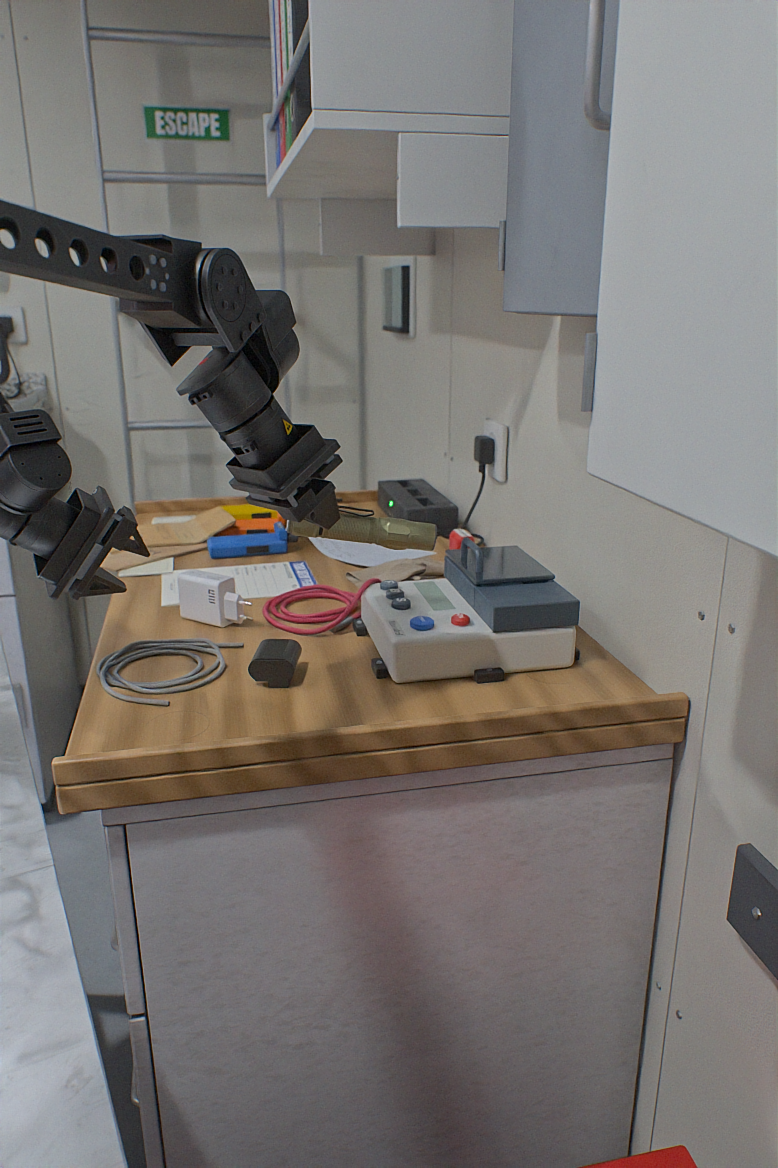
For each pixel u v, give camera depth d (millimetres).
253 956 816
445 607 967
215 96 2107
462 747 780
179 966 802
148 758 719
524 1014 913
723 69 412
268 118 1452
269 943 815
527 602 900
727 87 410
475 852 833
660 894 908
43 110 2042
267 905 802
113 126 2082
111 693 868
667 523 841
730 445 428
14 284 2144
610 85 679
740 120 402
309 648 988
